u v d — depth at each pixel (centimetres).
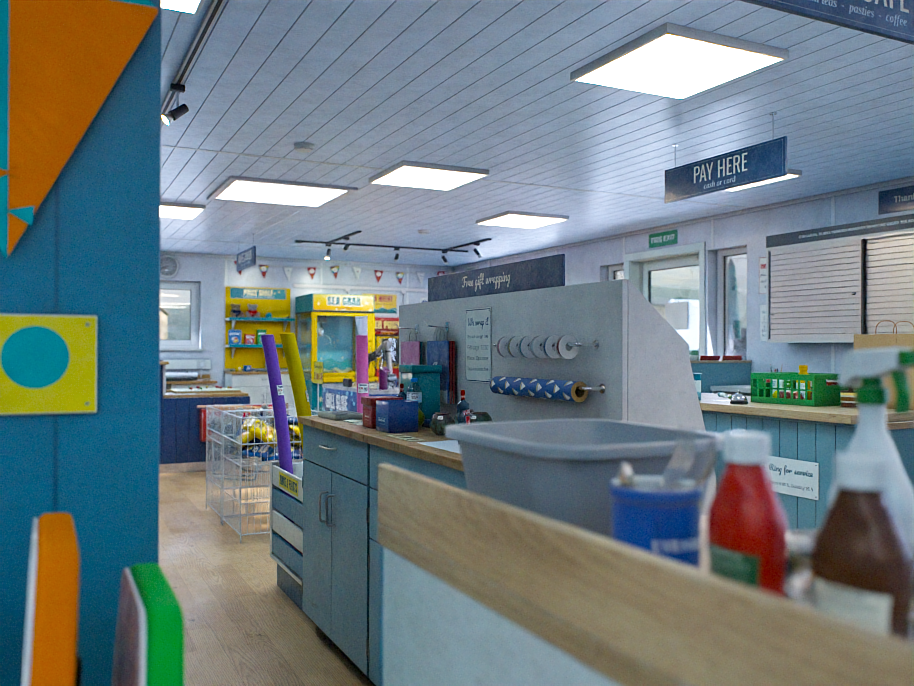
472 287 307.7
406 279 1134.8
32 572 91.2
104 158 137.8
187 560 462.8
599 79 343.8
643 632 70.5
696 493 86.6
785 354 644.1
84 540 136.3
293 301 1064.9
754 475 74.0
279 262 1057.0
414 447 240.6
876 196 574.3
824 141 458.9
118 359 138.7
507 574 91.2
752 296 674.5
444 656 105.5
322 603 324.3
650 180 566.5
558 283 256.2
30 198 130.7
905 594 61.7
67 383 134.5
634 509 86.7
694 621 65.0
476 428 129.1
